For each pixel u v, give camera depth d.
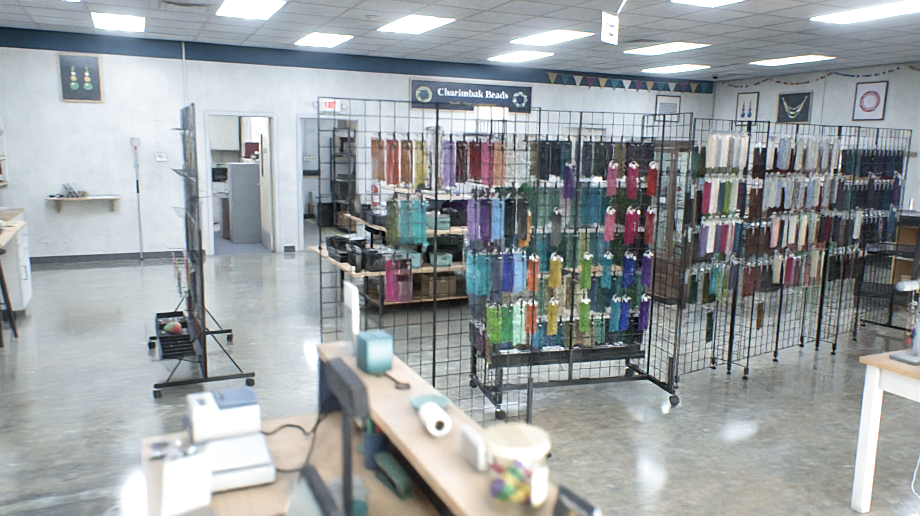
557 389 4.966
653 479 3.652
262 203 11.407
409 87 11.253
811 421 4.484
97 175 9.560
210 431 1.799
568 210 4.637
